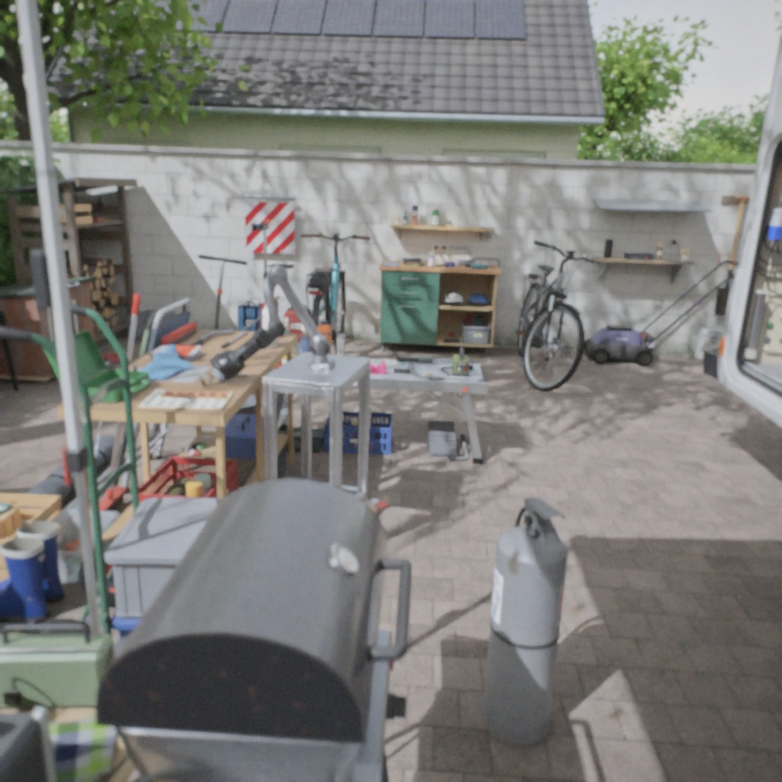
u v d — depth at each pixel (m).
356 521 1.302
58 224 1.297
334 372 2.876
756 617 2.644
